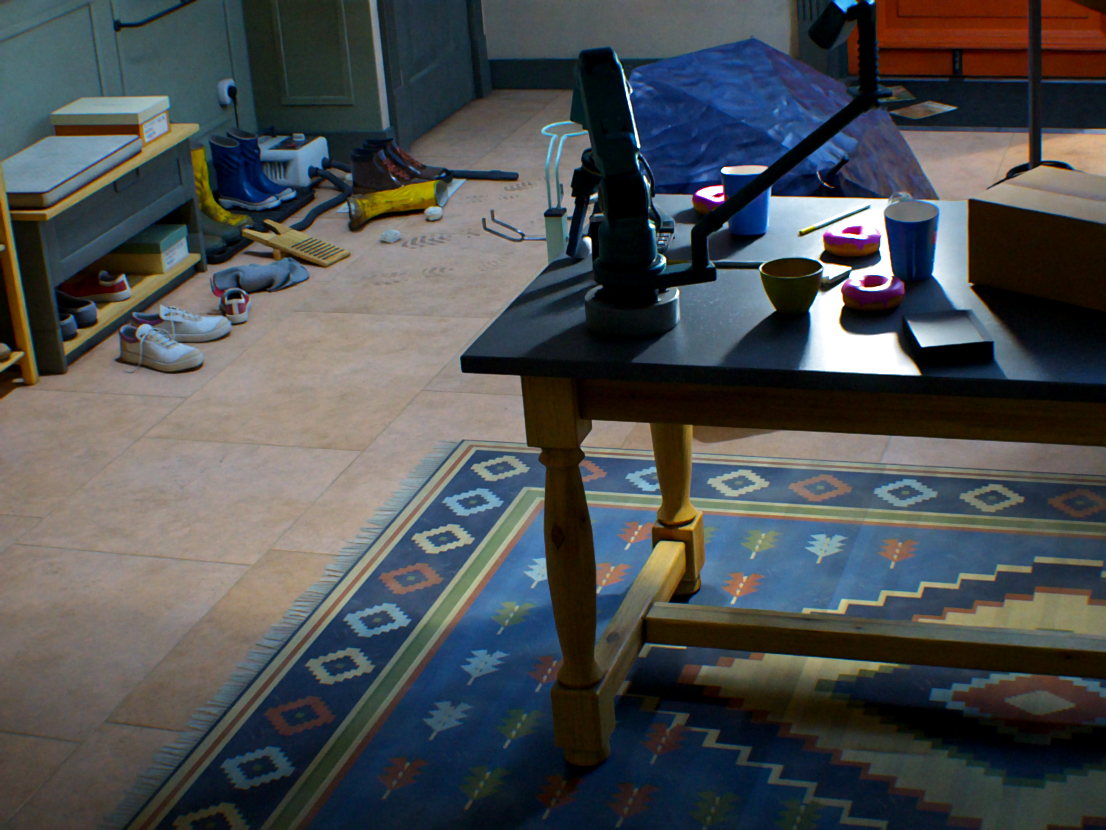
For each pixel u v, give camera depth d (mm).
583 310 3252
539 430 3193
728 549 4148
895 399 3020
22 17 5798
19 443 4993
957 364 2916
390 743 3548
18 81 5801
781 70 5056
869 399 3033
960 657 3479
